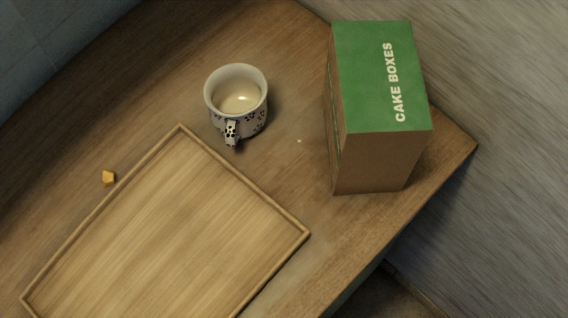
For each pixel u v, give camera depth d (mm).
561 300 1010
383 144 634
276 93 825
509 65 645
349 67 617
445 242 1225
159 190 771
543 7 524
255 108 721
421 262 1434
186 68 827
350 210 788
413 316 1674
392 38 632
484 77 701
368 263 773
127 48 832
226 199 774
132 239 752
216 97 786
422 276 1511
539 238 911
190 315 733
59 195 766
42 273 717
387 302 1679
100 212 756
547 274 980
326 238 777
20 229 749
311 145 808
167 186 773
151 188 771
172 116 806
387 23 637
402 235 1388
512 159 801
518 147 766
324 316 1268
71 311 722
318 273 764
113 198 762
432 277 1458
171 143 789
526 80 643
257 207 774
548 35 553
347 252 774
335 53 626
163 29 844
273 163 798
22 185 765
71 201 765
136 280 739
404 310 1677
